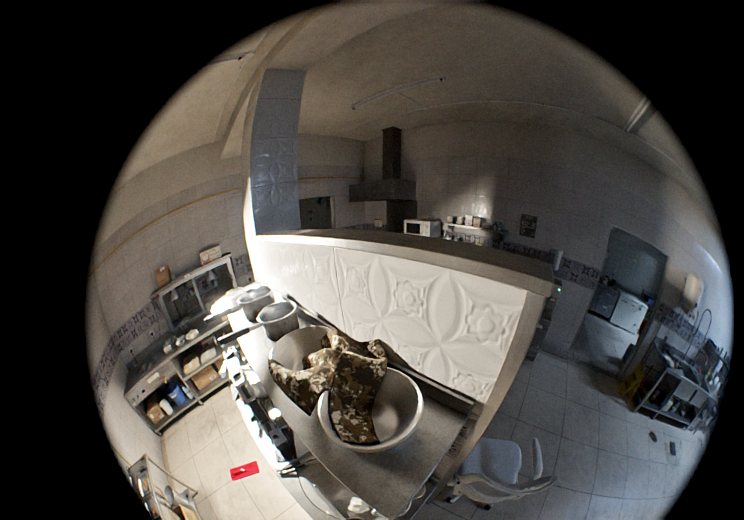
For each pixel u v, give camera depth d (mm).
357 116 1785
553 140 1404
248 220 856
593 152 1134
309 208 4803
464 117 1776
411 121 2078
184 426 1188
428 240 390
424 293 355
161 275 1026
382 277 399
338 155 2700
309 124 1724
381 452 334
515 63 429
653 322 1366
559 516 794
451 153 2307
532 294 241
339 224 3387
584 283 2028
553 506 911
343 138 2579
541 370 2437
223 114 574
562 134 1270
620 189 1135
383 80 964
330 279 519
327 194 2921
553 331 2578
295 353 532
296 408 401
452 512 1090
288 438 841
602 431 1408
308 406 370
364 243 385
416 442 355
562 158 1475
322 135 2255
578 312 2223
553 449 1437
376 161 3041
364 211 3734
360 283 448
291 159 798
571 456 1301
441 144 2302
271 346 584
